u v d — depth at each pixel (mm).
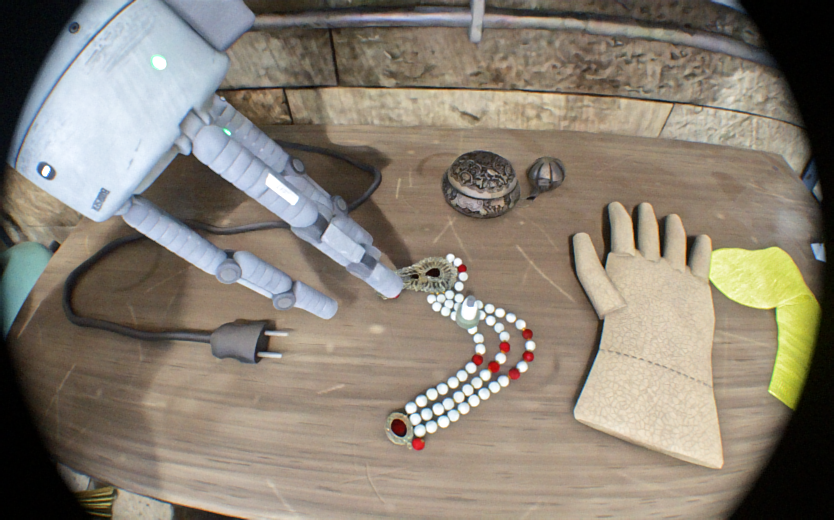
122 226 394
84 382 268
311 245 366
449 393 265
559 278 332
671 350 261
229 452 238
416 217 390
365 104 504
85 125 107
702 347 263
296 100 505
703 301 291
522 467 230
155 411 255
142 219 170
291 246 366
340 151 478
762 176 437
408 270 335
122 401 259
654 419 229
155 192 433
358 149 480
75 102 102
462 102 490
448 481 226
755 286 315
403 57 449
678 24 378
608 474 223
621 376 252
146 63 113
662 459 226
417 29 421
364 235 272
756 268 329
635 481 219
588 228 374
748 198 405
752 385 254
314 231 174
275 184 155
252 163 148
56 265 356
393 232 376
